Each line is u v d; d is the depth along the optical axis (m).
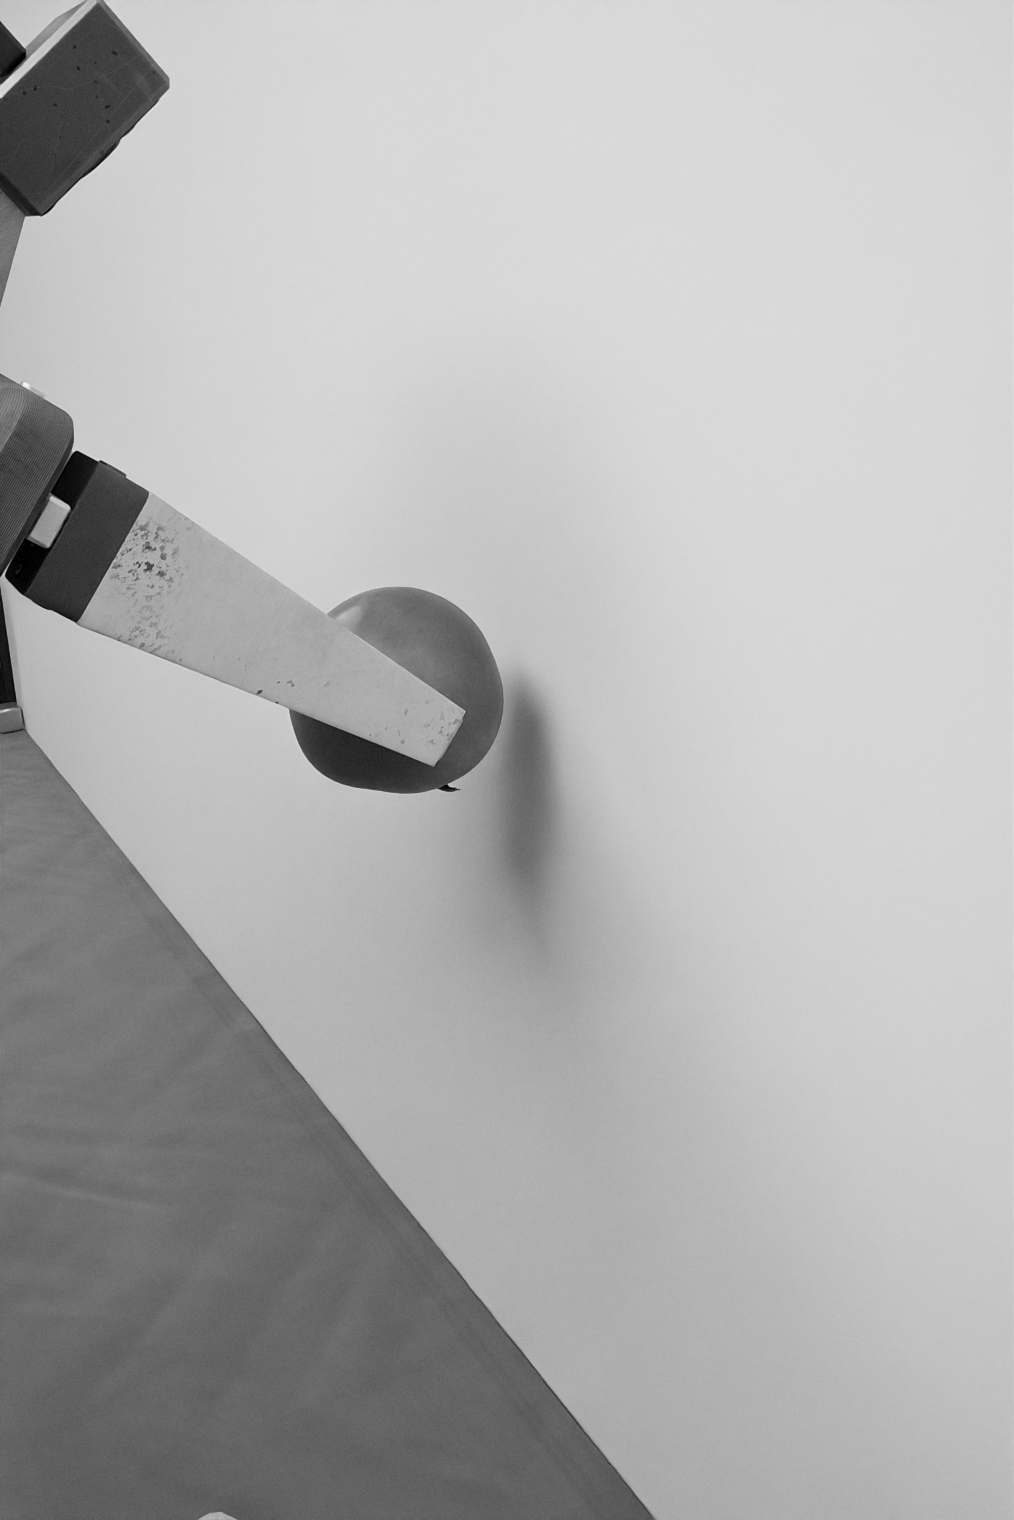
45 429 0.324
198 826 0.805
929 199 0.280
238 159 0.580
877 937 0.332
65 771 1.095
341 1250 0.606
